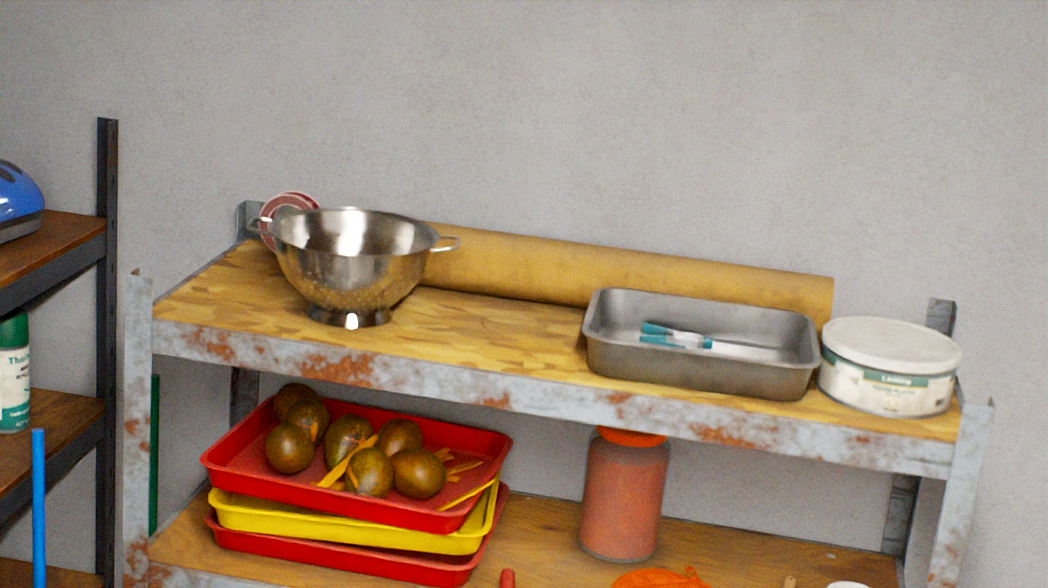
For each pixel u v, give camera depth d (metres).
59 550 2.617
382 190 2.300
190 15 2.271
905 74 2.103
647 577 2.147
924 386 1.843
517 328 2.043
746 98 2.154
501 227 2.283
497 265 2.119
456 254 2.127
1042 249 2.142
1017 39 2.060
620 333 2.054
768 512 2.346
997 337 2.193
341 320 1.975
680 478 2.356
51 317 2.477
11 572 2.559
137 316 1.932
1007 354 2.198
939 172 2.135
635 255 2.116
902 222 2.167
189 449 2.505
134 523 2.030
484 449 2.294
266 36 2.259
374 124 2.270
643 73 2.170
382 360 1.891
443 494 2.150
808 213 2.189
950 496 1.802
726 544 2.287
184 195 2.364
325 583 2.050
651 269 2.097
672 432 1.848
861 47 2.102
